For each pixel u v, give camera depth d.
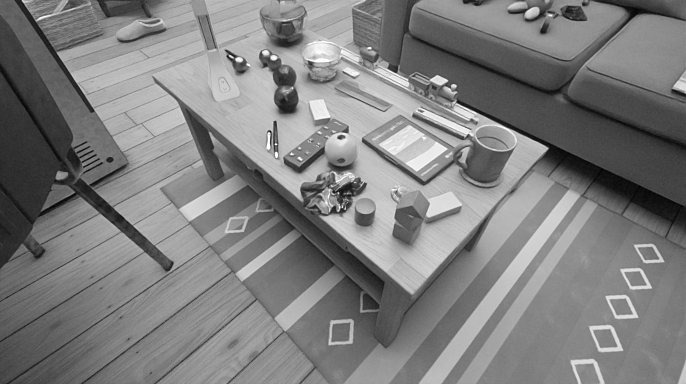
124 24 2.179
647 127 1.037
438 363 0.911
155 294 1.035
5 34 0.507
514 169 0.776
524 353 0.929
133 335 0.959
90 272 1.081
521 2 1.268
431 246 0.645
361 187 0.733
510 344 0.943
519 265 1.098
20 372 0.902
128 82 1.765
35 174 0.582
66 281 1.062
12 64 0.520
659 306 1.017
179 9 2.333
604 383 0.887
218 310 1.003
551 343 0.946
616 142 1.136
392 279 0.605
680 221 1.219
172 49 1.987
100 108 1.623
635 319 0.992
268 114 0.903
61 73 1.061
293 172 0.767
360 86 0.990
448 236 0.660
